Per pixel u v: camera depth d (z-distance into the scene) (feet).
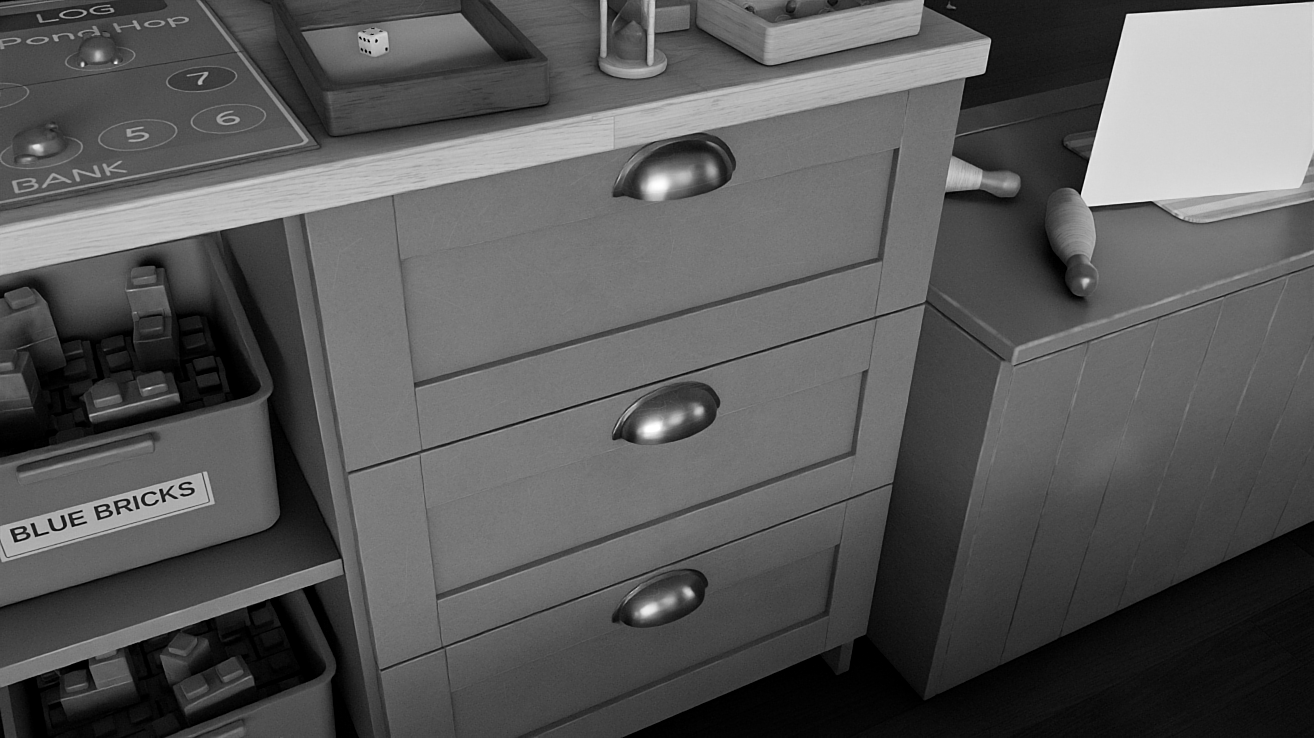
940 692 4.577
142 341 3.325
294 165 2.398
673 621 3.701
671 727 4.426
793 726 4.443
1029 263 3.993
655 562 3.657
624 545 3.547
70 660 2.903
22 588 2.960
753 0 3.139
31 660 2.849
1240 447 4.705
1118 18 10.998
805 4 3.202
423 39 2.921
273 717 3.578
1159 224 4.241
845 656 4.596
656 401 3.261
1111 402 4.069
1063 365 3.813
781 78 2.841
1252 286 4.126
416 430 2.949
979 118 4.964
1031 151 4.713
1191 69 4.072
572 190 2.799
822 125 3.061
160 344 3.346
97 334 3.586
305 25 2.946
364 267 2.642
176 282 3.620
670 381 3.281
